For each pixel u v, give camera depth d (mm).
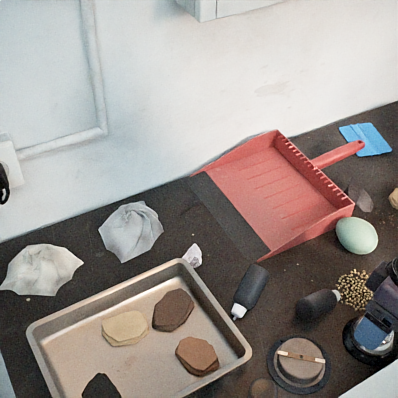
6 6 705
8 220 944
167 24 843
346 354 809
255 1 769
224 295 878
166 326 819
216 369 784
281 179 1068
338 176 1083
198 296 857
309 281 901
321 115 1192
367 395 740
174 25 851
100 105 857
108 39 810
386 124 1205
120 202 1021
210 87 975
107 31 800
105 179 995
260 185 1055
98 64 808
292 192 1043
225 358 796
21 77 780
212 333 825
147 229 938
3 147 802
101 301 830
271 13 932
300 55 1035
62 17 752
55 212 987
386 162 1115
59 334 817
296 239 941
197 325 834
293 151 1062
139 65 868
